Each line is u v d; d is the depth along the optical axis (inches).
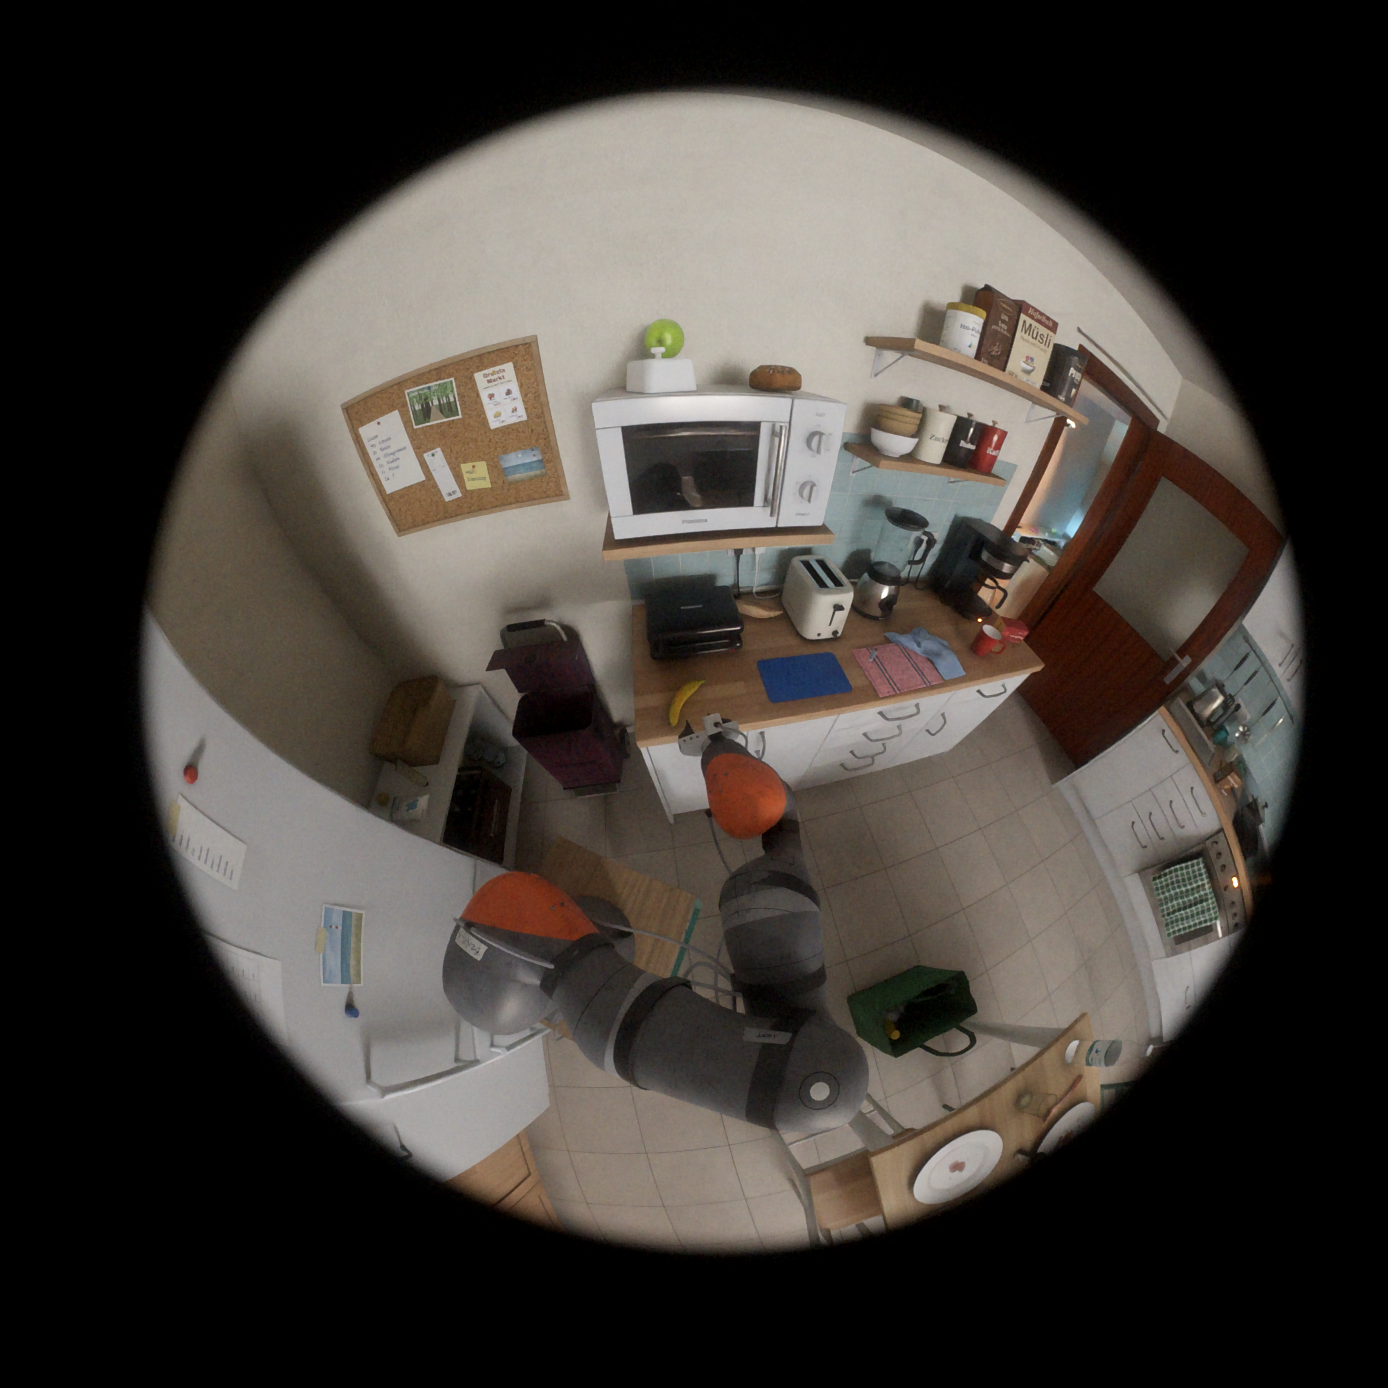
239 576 16.74
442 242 10.90
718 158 10.63
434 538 32.80
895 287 21.25
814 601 38.17
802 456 22.17
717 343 25.21
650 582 45.38
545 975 11.29
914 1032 30.44
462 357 20.04
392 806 36.03
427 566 35.05
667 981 12.60
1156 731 37.18
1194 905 19.51
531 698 50.12
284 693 24.16
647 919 26.34
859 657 40.84
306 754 26.49
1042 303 19.24
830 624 40.49
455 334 18.42
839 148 8.94
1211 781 23.95
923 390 30.31
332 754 31.03
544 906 14.08
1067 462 105.26
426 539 32.53
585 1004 10.49
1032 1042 18.47
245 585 17.84
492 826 50.61
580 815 60.35
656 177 11.77
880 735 47.17
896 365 28.04
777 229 16.95
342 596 33.25
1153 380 21.99
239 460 12.64
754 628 44.25
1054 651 69.52
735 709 35.41
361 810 17.43
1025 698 80.44
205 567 11.29
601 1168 18.89
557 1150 20.04
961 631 45.45
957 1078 27.44
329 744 30.79
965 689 41.97
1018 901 47.04
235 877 5.47
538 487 32.08
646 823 60.04
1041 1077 11.90
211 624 13.06
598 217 14.07
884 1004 32.20
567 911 14.58
